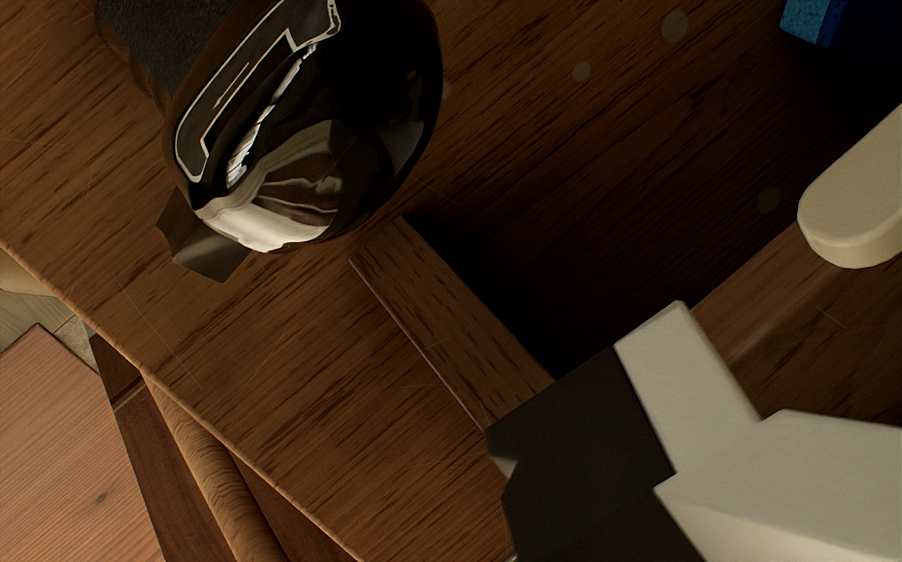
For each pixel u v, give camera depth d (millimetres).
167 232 246
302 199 221
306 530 821
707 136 423
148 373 380
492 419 308
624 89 401
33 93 328
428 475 443
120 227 355
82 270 356
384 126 216
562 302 431
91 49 329
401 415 426
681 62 405
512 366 317
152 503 930
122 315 367
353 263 385
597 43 390
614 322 445
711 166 430
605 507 64
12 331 1219
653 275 442
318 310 393
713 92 416
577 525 64
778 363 259
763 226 453
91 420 1294
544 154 401
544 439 72
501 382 315
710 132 423
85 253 354
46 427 1277
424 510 450
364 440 424
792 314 254
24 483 1296
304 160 216
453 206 396
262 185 218
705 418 64
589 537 64
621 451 67
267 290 383
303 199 222
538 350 437
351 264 387
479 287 414
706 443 63
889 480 52
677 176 426
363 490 434
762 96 425
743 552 60
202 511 892
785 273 260
